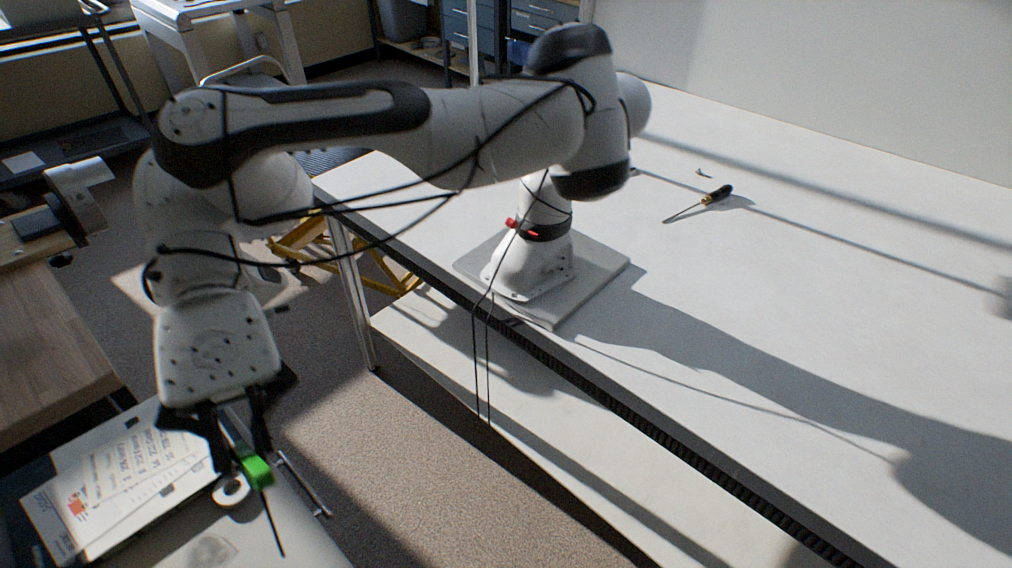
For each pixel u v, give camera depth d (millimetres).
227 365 496
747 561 1330
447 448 1812
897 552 760
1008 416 931
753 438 893
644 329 1078
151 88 3487
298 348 2142
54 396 897
